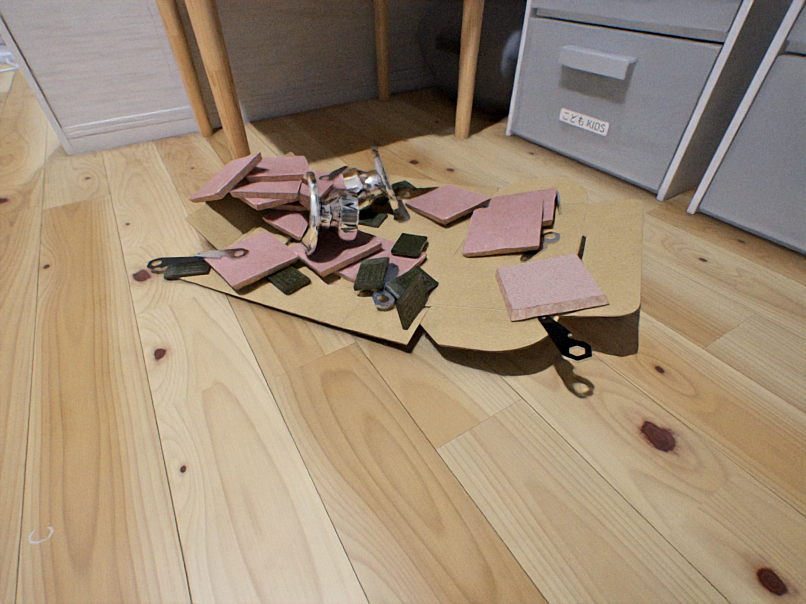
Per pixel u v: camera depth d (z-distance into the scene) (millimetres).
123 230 694
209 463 383
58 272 609
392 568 317
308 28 1046
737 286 553
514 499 353
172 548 331
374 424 409
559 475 367
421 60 1247
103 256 638
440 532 335
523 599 300
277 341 496
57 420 421
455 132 970
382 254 586
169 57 937
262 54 1026
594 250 516
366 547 328
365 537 333
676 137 752
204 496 360
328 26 1067
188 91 947
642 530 333
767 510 343
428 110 1127
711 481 361
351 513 347
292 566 319
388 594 304
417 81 1271
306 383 449
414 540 331
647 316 514
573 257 496
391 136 989
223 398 436
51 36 826
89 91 900
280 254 584
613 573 311
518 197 653
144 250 648
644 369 453
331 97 1164
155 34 903
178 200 770
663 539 328
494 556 321
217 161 900
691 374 447
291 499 357
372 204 668
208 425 413
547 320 433
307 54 1078
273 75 1064
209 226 633
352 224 549
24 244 668
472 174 825
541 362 463
